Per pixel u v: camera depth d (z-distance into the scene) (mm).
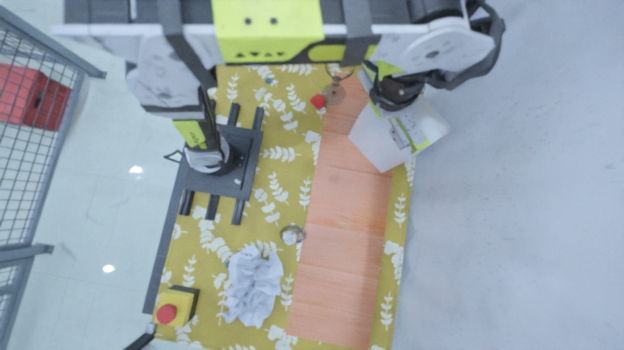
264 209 613
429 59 213
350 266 594
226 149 521
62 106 1308
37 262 1332
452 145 482
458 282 396
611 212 209
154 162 1404
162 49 159
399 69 251
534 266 280
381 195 616
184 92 215
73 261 1333
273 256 585
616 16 235
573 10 281
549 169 277
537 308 259
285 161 629
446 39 187
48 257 1336
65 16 144
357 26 171
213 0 158
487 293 331
